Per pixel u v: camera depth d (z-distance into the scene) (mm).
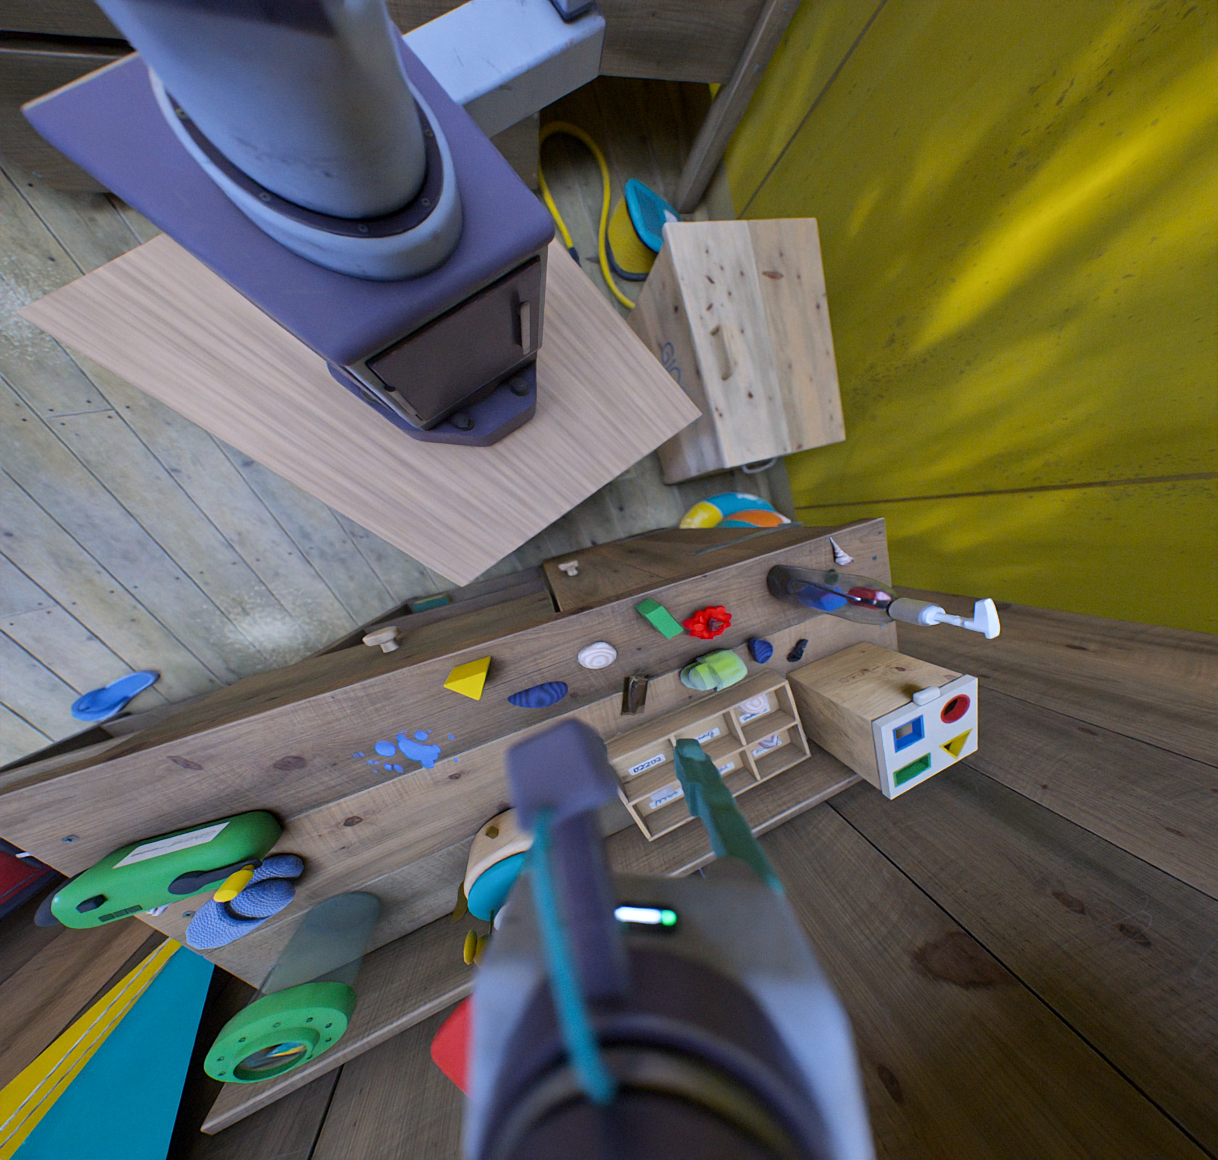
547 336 389
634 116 818
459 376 273
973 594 750
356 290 174
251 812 255
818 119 621
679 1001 57
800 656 395
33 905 502
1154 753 338
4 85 447
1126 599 549
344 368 207
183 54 96
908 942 252
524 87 182
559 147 789
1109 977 216
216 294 303
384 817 292
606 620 311
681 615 335
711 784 152
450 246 177
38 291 614
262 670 862
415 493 387
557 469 427
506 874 274
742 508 1041
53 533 693
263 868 259
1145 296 419
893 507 822
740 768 404
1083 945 231
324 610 871
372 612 906
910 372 669
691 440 806
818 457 949
